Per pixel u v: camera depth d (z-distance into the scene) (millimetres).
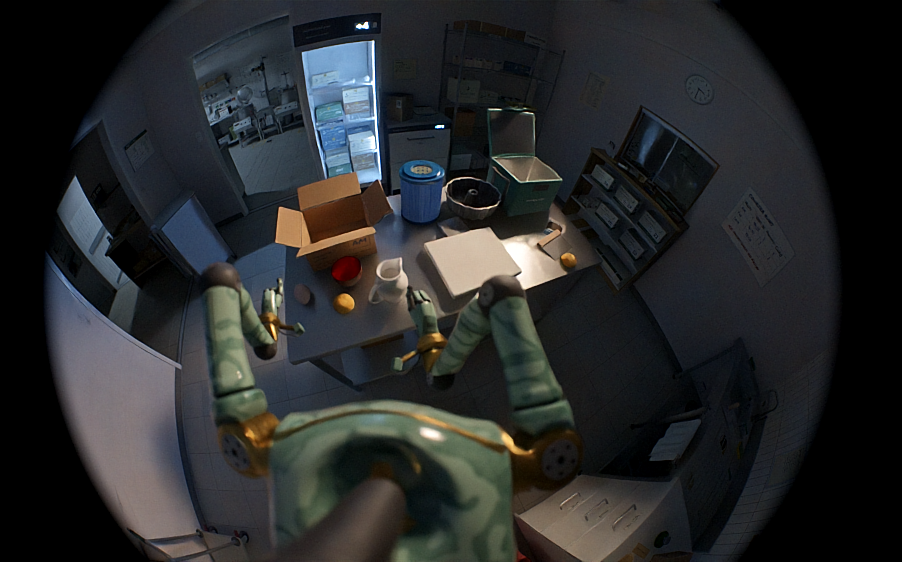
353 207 919
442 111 2220
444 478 160
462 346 388
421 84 1865
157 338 1222
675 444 609
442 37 1447
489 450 191
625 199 1627
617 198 1706
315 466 150
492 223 1051
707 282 1184
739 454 370
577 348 1673
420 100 2025
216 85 2271
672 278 1540
